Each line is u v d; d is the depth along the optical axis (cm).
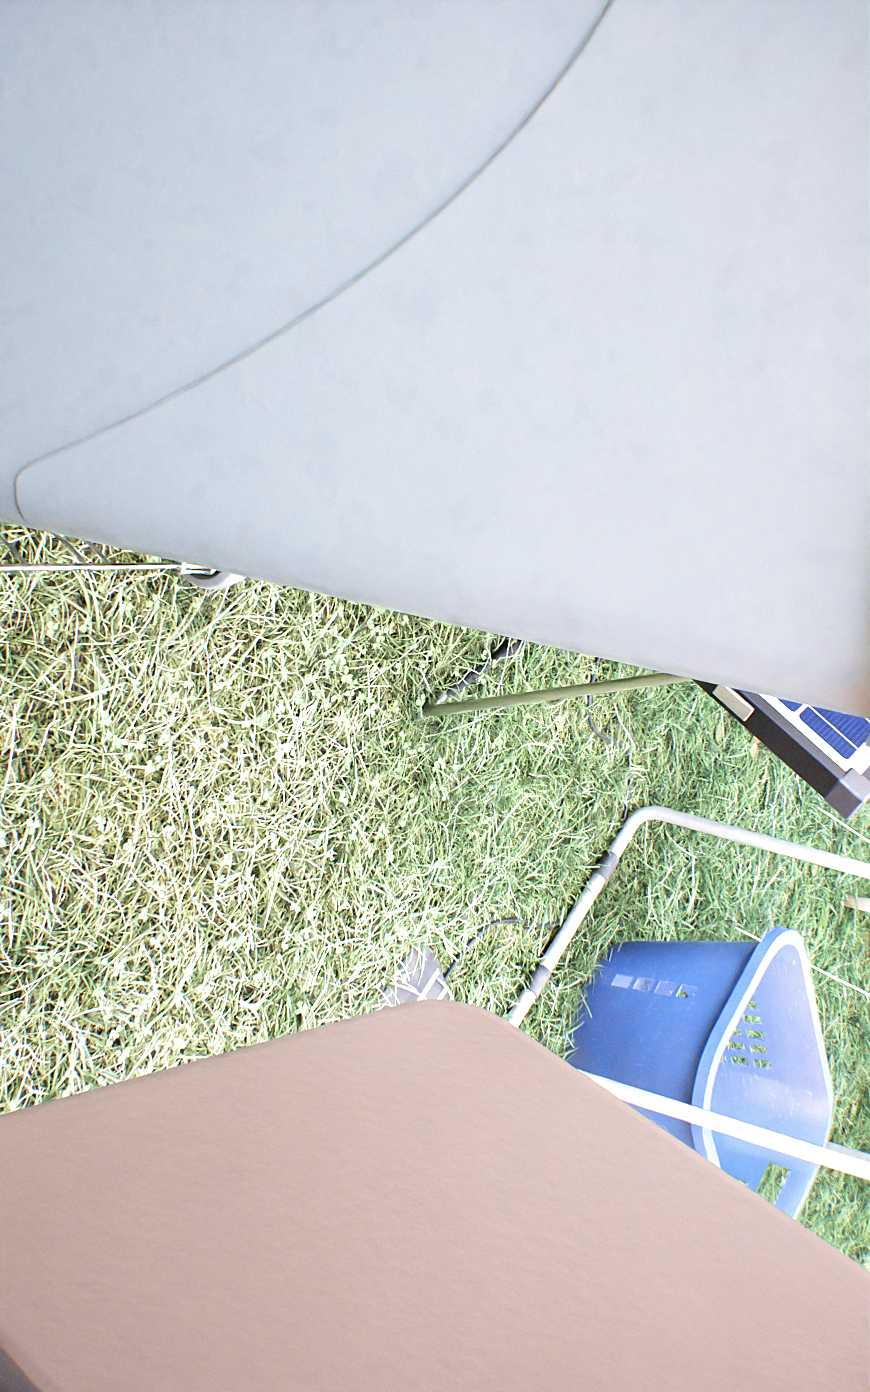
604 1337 6.6
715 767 293.0
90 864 179.6
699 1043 253.7
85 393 122.6
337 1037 8.1
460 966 240.1
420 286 107.7
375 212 109.8
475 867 234.5
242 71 114.5
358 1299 6.6
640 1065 258.3
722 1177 7.7
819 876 340.1
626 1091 238.4
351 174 110.6
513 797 242.5
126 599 176.1
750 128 96.7
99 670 176.2
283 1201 7.0
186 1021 195.7
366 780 213.0
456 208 106.1
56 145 122.5
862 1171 224.1
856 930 356.0
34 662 169.1
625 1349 6.6
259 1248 6.7
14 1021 172.1
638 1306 6.8
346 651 208.3
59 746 172.1
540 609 105.6
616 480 102.1
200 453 117.2
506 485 105.7
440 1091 7.9
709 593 99.8
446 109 107.0
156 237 118.5
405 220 108.8
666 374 100.0
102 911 182.1
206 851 193.7
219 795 194.0
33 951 171.0
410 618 216.4
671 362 99.8
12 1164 6.9
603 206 101.3
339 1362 6.3
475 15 105.9
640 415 101.0
